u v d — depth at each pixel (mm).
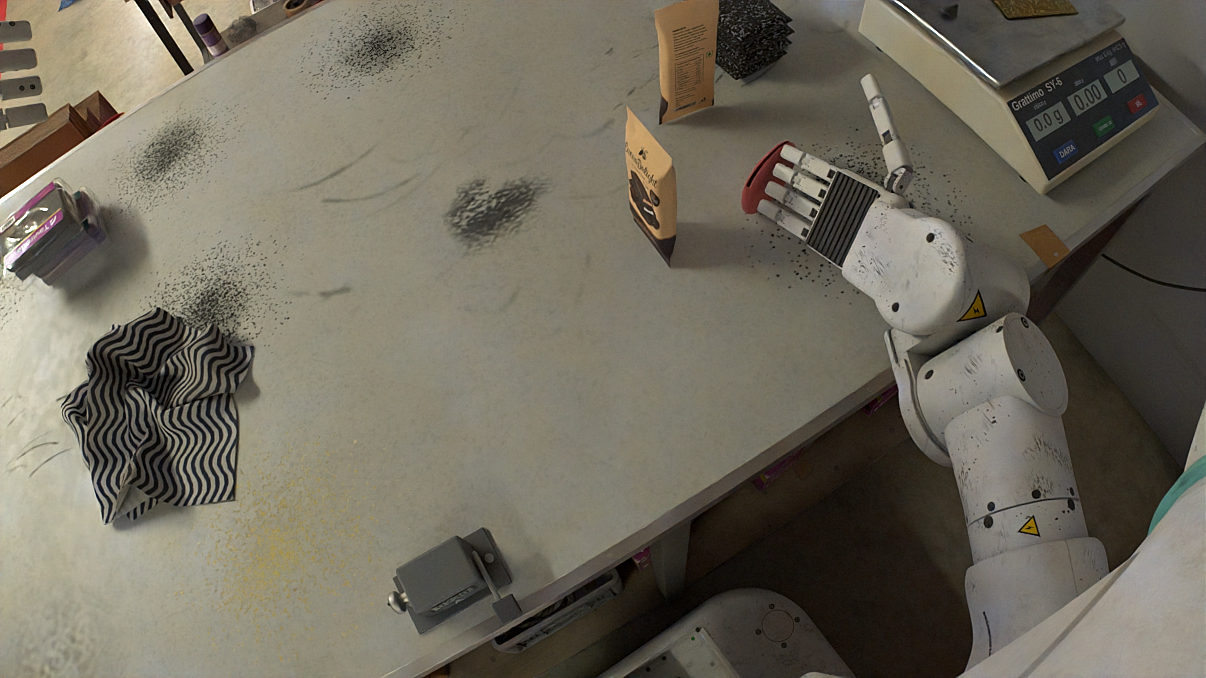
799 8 932
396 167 848
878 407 1468
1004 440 398
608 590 1233
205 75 985
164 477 675
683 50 731
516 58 922
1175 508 105
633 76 887
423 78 920
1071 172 747
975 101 763
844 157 803
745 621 1108
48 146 1290
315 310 762
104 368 692
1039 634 113
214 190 865
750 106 849
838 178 600
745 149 818
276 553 639
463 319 742
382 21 991
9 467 700
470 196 817
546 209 799
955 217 755
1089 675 80
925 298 449
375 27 986
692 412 676
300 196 842
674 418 675
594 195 803
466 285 761
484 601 609
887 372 678
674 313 726
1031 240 733
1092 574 342
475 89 900
